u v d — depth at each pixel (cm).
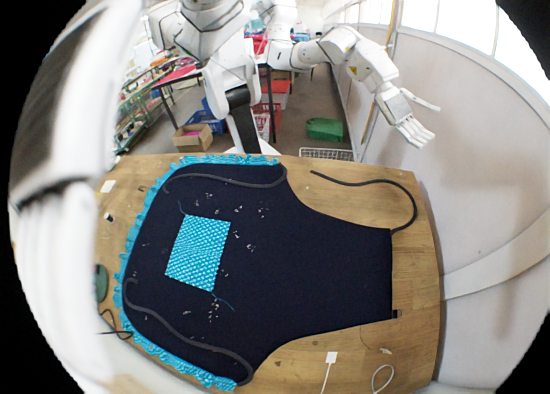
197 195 52.6
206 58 24.3
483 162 25.7
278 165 56.6
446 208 42.5
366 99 131.9
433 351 22.4
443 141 43.7
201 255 41.5
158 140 213.4
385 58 27.4
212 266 40.0
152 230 45.2
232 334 30.4
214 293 36.1
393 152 86.3
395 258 39.8
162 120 253.0
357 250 41.6
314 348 28.9
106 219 46.9
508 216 16.5
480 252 24.6
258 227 46.2
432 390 13.0
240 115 73.6
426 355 22.4
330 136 185.3
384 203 49.6
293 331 31.4
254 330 31.4
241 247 43.0
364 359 25.9
